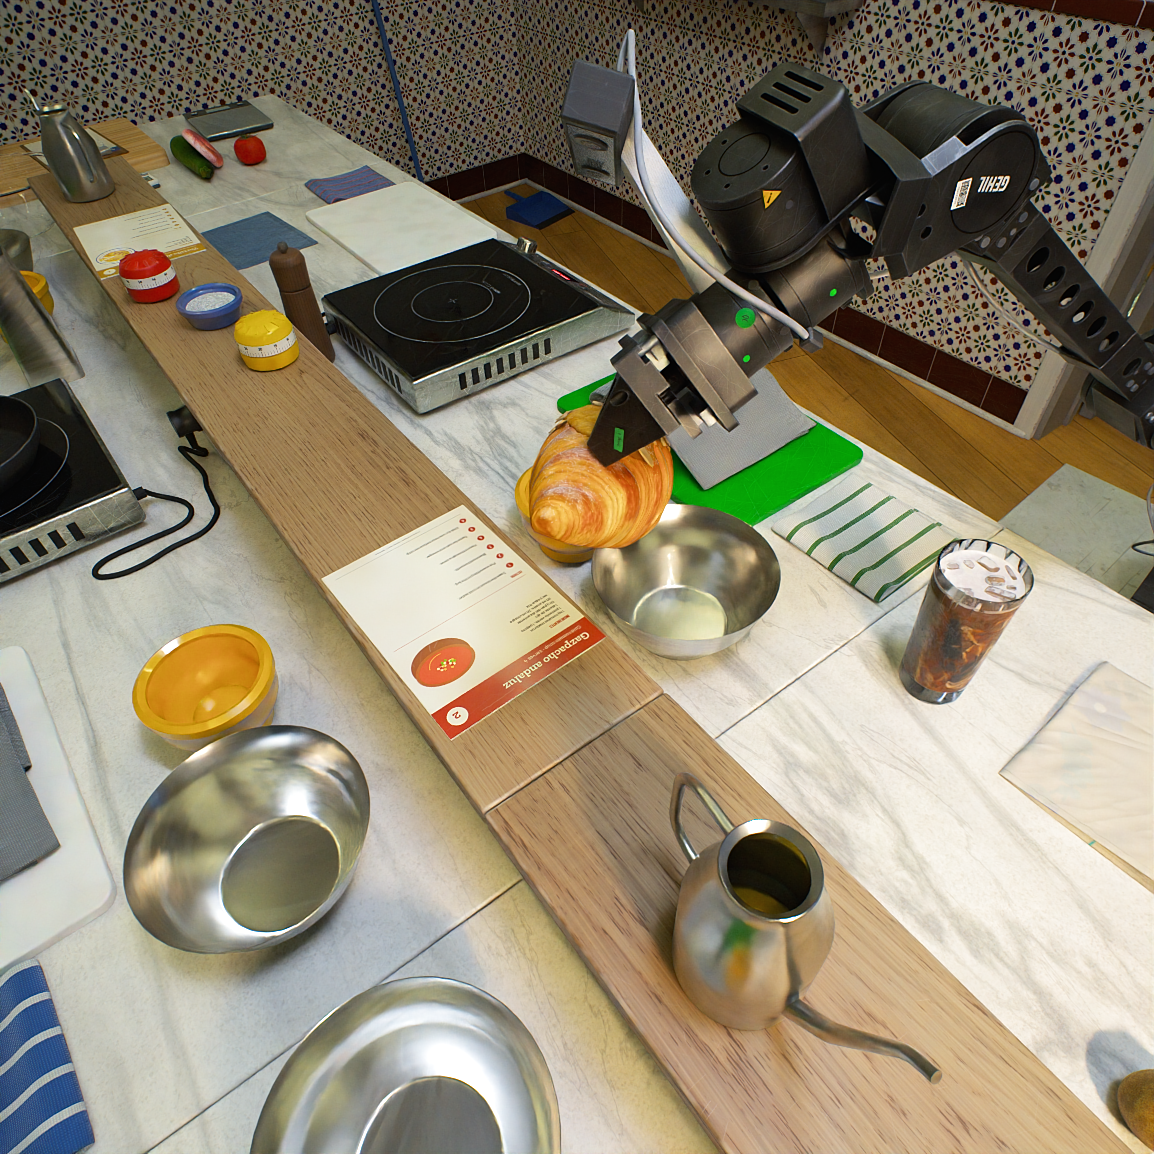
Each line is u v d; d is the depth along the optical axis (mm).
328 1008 581
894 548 870
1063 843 644
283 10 2952
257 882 647
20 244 1377
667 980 460
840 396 2613
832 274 416
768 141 375
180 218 1238
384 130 3419
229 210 1598
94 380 1181
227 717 668
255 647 721
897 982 455
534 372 1149
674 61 2865
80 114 2772
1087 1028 554
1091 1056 542
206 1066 559
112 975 603
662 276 3231
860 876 632
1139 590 1040
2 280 1071
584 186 3613
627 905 491
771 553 770
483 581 681
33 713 757
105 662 812
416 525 736
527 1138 499
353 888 642
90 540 914
